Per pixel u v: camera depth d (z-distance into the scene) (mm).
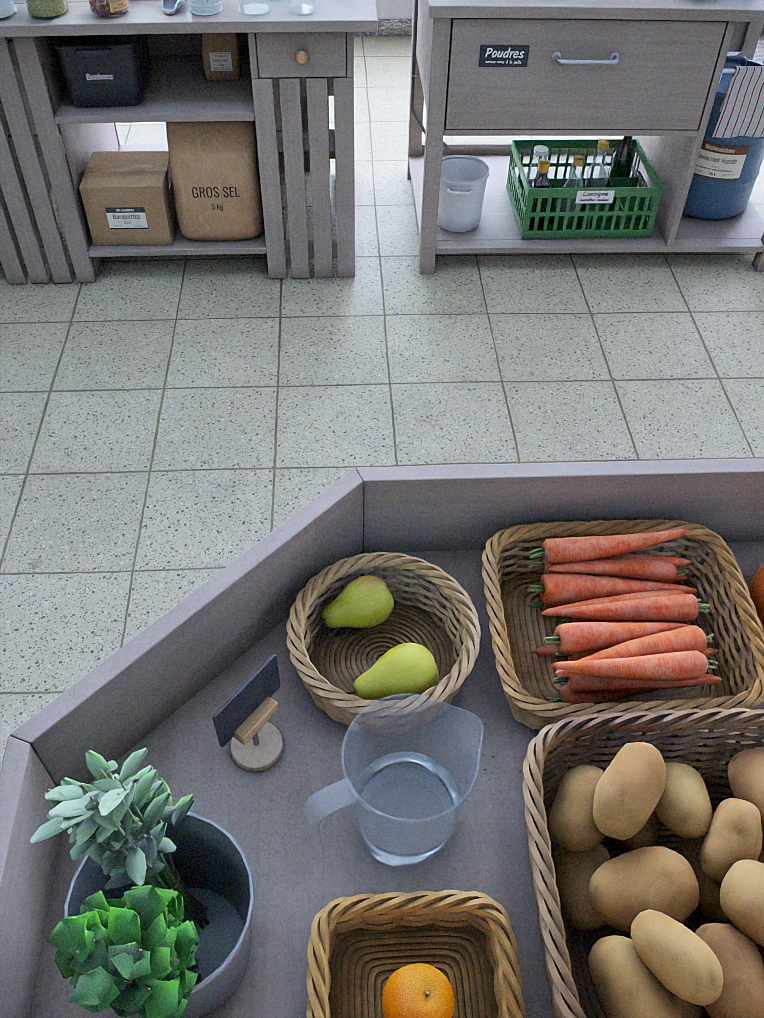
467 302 2660
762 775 818
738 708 853
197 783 912
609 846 869
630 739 864
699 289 2726
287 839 876
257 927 821
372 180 3115
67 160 2437
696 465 1037
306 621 991
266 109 2325
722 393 2414
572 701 946
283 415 2329
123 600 1941
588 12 2182
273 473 2194
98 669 848
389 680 915
